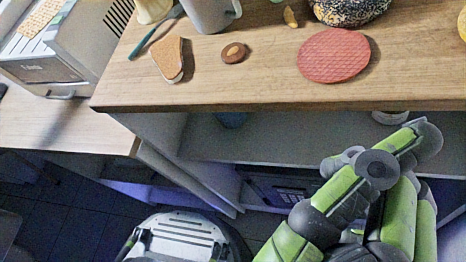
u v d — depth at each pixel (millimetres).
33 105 847
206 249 947
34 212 1661
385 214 111
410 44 325
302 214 114
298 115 652
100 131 682
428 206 128
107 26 652
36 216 1639
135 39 532
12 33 723
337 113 620
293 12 412
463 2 327
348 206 110
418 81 300
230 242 931
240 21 450
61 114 773
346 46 348
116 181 1036
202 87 409
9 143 795
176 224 1030
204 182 864
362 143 569
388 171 108
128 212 1428
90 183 1615
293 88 352
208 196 974
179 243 991
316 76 342
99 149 653
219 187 967
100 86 499
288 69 369
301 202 121
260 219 1180
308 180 722
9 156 1637
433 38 318
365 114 597
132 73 484
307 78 350
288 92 352
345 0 347
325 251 111
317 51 359
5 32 733
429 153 107
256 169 751
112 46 669
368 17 346
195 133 732
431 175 506
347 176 113
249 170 757
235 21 455
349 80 330
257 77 381
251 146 656
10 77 767
